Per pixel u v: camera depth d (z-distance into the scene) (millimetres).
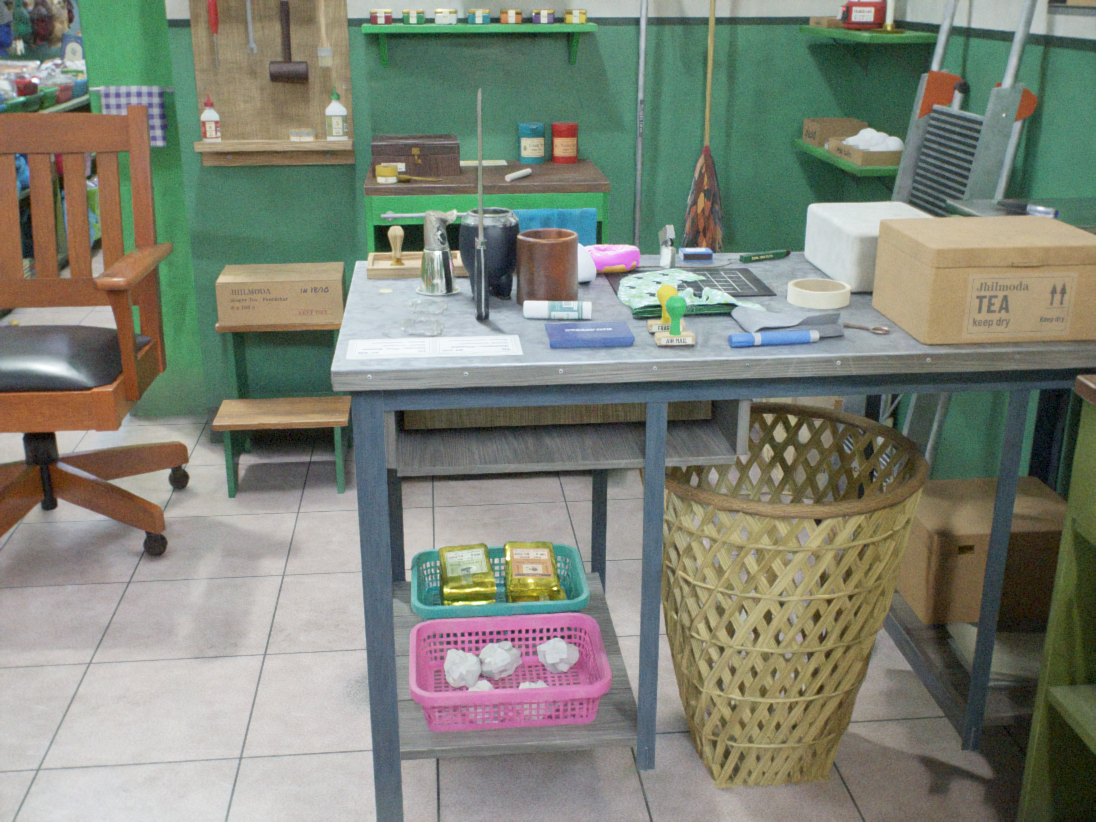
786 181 3407
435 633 1937
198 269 3330
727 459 1638
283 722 2194
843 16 2934
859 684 1928
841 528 1744
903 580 2156
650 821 1938
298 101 3193
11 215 2936
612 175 3353
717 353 1555
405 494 3155
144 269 2683
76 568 2763
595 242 2943
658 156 3348
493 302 1796
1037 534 2032
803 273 1970
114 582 2699
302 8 3116
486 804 1977
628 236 3416
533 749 1759
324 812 1959
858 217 1902
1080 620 1642
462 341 1596
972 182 2347
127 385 2655
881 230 1722
